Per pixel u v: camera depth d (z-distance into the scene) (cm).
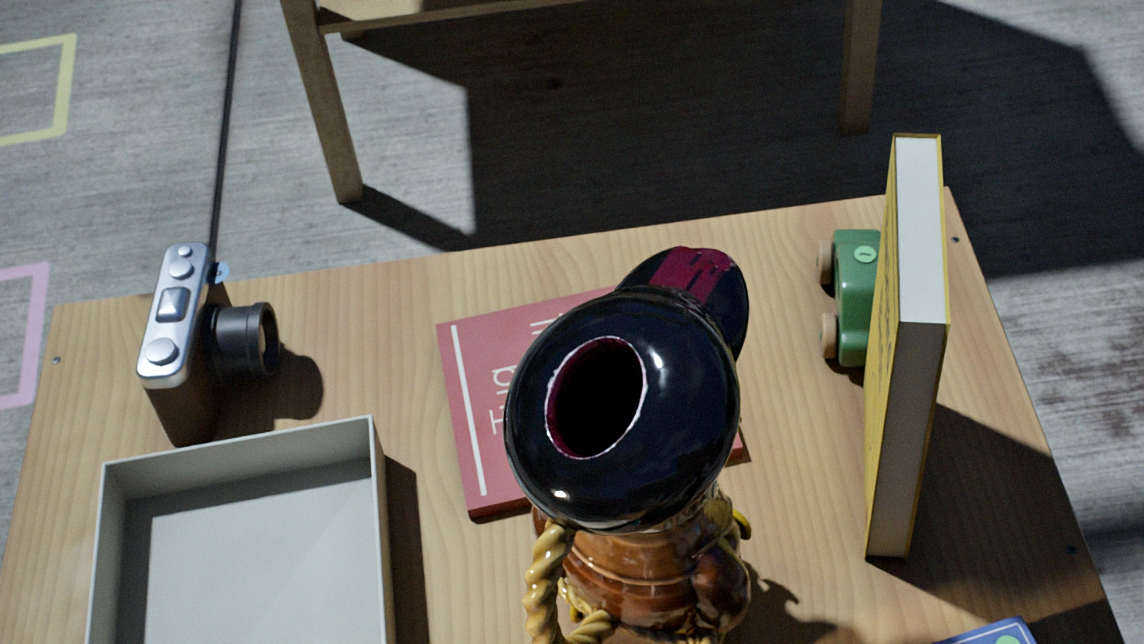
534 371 69.8
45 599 94.0
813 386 101.0
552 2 199.6
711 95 235.4
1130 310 199.0
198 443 101.0
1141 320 197.7
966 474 95.3
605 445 79.0
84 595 94.0
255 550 95.0
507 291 109.2
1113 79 230.9
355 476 98.4
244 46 253.2
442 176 227.2
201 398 99.0
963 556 91.2
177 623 91.8
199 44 254.5
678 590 77.1
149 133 239.3
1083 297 201.2
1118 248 206.8
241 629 91.2
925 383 77.7
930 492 94.5
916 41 240.7
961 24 242.8
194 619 91.9
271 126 238.3
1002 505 93.5
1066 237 208.9
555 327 70.8
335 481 98.2
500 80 241.9
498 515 95.8
